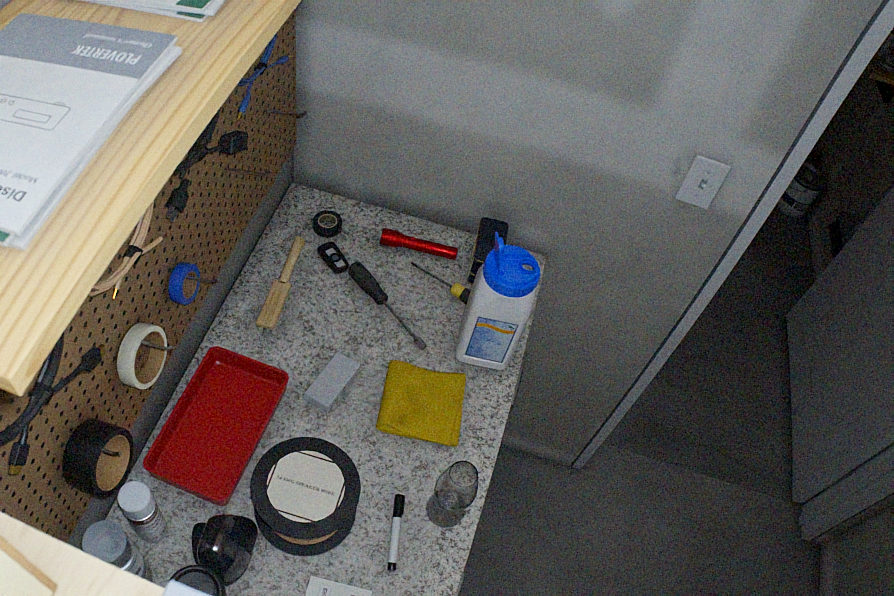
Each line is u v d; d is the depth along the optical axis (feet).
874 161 7.406
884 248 6.080
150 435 4.173
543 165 4.370
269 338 4.538
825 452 6.317
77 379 2.974
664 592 6.295
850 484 5.842
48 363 2.422
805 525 6.480
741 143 3.616
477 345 4.214
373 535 3.808
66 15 1.858
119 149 1.526
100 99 1.553
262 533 3.805
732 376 7.640
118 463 3.254
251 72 3.712
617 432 7.303
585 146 4.122
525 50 3.784
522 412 6.663
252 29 1.779
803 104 3.255
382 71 4.294
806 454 6.694
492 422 4.173
